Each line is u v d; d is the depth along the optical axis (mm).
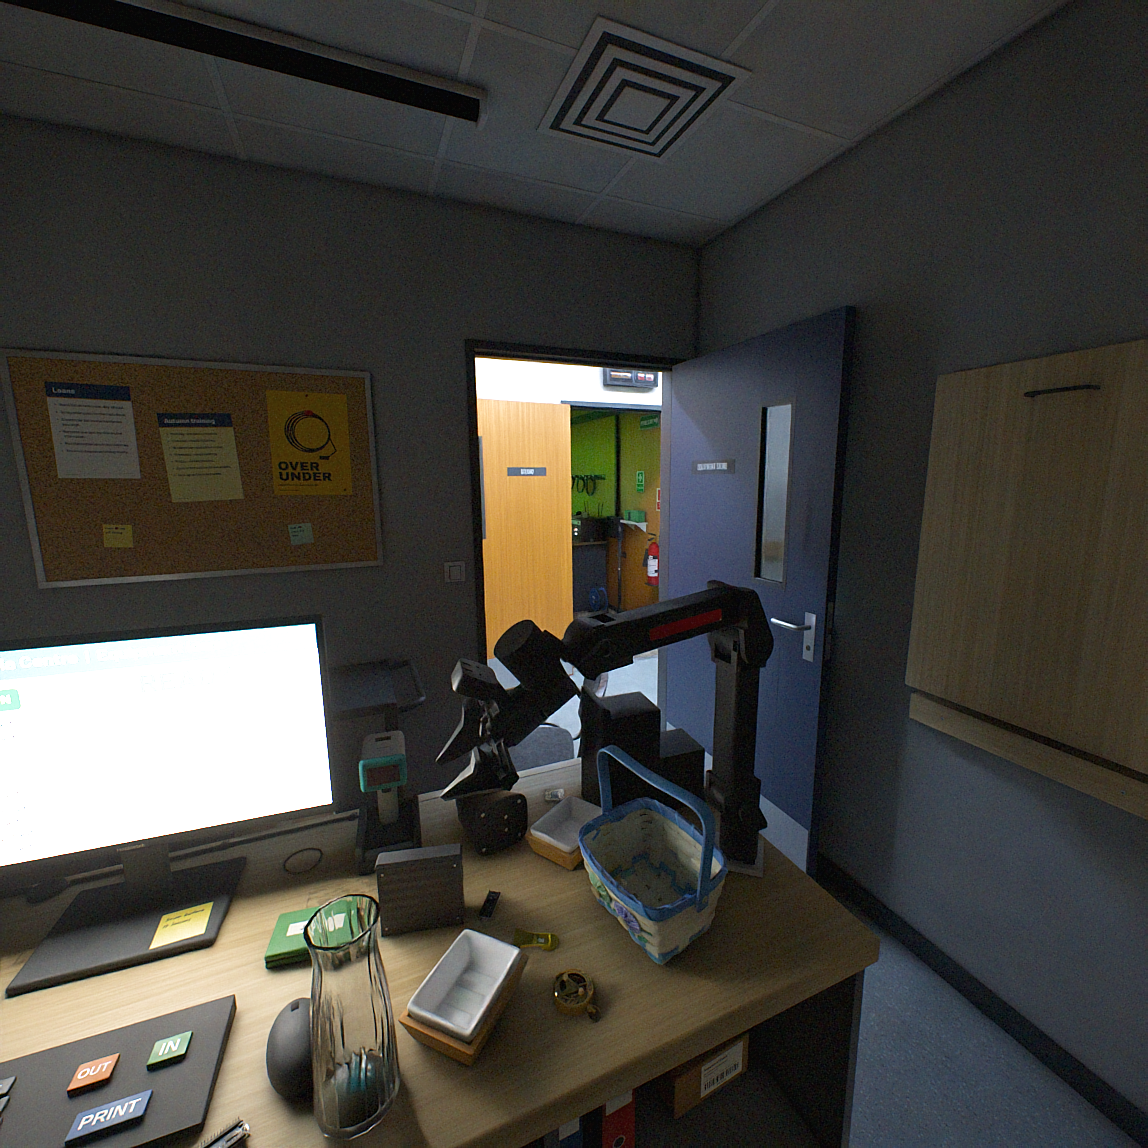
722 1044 905
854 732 1890
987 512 1370
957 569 1447
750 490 2072
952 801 1585
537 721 655
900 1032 1485
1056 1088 1347
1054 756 1297
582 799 1039
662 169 1849
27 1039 601
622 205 2094
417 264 2027
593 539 6086
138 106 1517
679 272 2466
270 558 1964
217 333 1814
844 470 1720
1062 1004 1363
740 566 2159
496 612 3743
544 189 1972
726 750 819
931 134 1502
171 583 1867
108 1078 543
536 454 3739
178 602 1883
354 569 2097
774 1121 863
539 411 3706
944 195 1482
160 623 1871
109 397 1716
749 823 821
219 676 745
